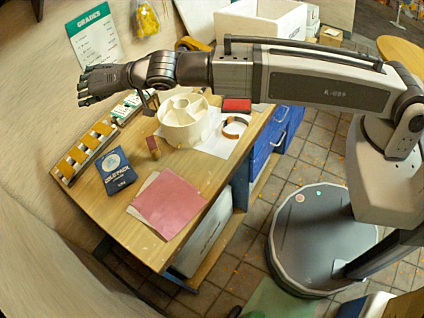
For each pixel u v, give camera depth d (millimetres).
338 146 1660
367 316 616
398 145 401
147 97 973
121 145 849
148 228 640
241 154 764
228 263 1258
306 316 989
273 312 1039
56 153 830
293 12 943
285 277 948
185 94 827
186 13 1078
